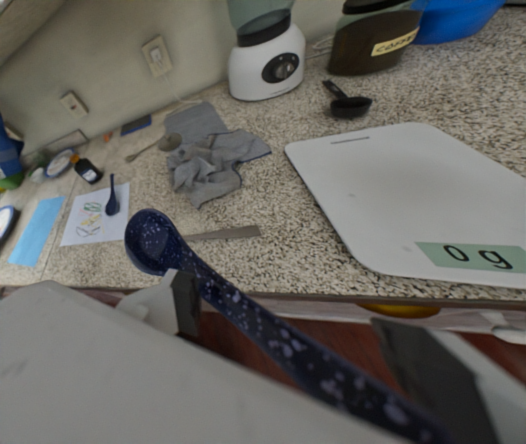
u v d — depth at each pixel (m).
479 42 0.296
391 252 0.193
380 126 0.289
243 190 0.335
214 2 0.474
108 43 0.569
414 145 0.241
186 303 0.074
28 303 0.067
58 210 0.612
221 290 0.081
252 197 0.318
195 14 0.496
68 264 0.434
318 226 0.249
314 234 0.245
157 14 0.504
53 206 0.646
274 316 0.063
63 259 0.453
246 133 0.401
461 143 0.220
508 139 0.213
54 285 0.077
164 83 0.646
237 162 0.380
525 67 0.247
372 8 0.297
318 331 0.663
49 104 0.758
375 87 0.335
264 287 0.237
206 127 0.498
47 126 0.851
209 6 0.481
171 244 0.122
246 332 0.067
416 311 0.223
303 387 0.051
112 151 0.691
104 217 0.475
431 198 0.204
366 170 0.249
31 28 0.489
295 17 0.481
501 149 0.211
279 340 0.059
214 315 0.835
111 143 0.740
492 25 0.302
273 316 0.063
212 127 0.486
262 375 0.663
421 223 0.196
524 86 0.235
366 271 0.203
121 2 0.492
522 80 0.240
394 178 0.230
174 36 0.539
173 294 0.077
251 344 0.723
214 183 0.338
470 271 0.164
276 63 0.386
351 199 0.238
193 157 0.419
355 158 0.265
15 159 0.687
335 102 0.335
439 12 0.301
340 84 0.376
